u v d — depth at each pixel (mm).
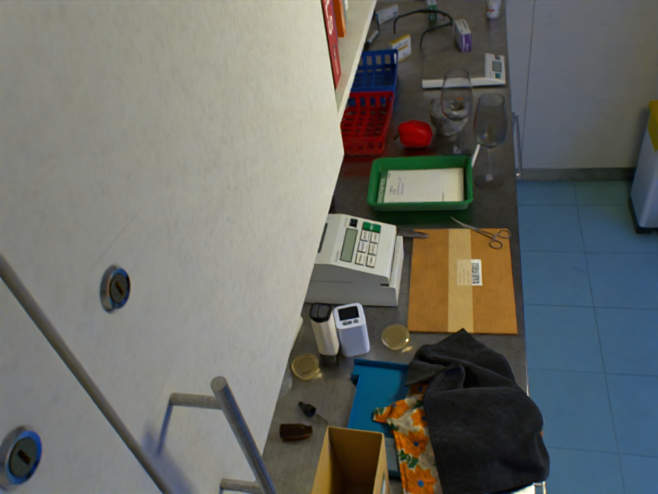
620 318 2218
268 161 540
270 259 550
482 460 926
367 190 1547
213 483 436
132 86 323
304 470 1025
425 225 1418
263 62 523
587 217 2620
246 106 486
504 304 1208
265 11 525
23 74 245
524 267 2469
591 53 2380
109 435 309
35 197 253
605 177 2759
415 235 1380
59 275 269
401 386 1109
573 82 2476
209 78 417
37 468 257
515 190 1458
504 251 1313
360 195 1536
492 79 1797
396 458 1011
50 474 265
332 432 896
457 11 2225
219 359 442
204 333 417
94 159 292
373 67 1990
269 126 541
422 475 953
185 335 389
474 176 1521
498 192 1463
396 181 1544
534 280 2411
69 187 274
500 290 1236
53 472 267
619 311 2241
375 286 1218
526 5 2299
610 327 2197
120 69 312
